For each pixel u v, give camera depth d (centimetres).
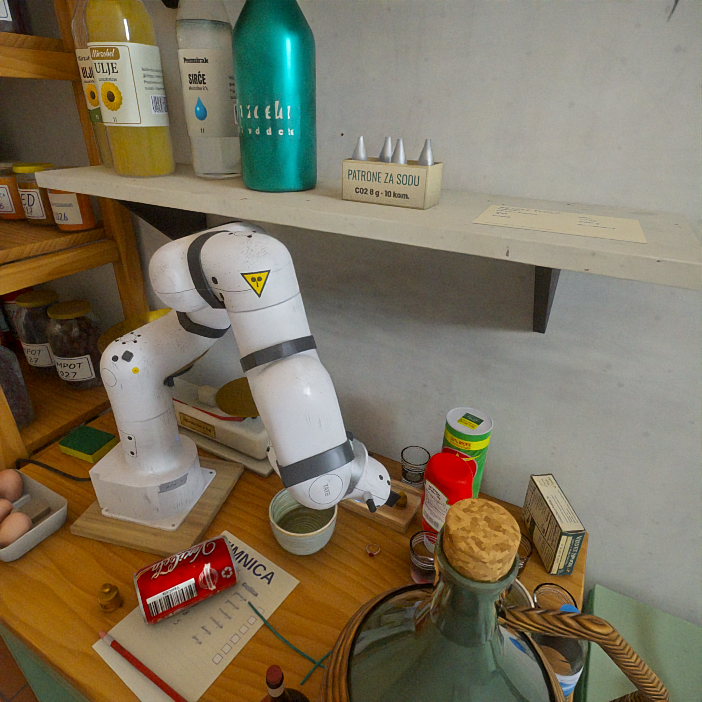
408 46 58.0
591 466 69.1
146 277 101.9
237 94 54.3
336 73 63.7
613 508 70.2
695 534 65.7
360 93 63.3
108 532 67.5
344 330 81.2
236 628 57.0
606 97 50.6
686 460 62.1
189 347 66.8
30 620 57.3
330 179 69.0
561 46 50.7
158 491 66.6
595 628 26.1
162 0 69.3
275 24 49.4
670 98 48.1
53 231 89.3
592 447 67.8
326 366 86.8
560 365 65.2
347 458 47.1
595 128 52.2
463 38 54.8
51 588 61.2
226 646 55.1
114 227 90.9
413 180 49.1
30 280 79.6
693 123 48.0
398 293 73.1
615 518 70.7
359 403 86.5
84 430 86.8
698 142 48.4
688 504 64.4
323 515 70.5
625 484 67.7
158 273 47.7
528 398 69.6
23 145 104.0
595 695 59.9
